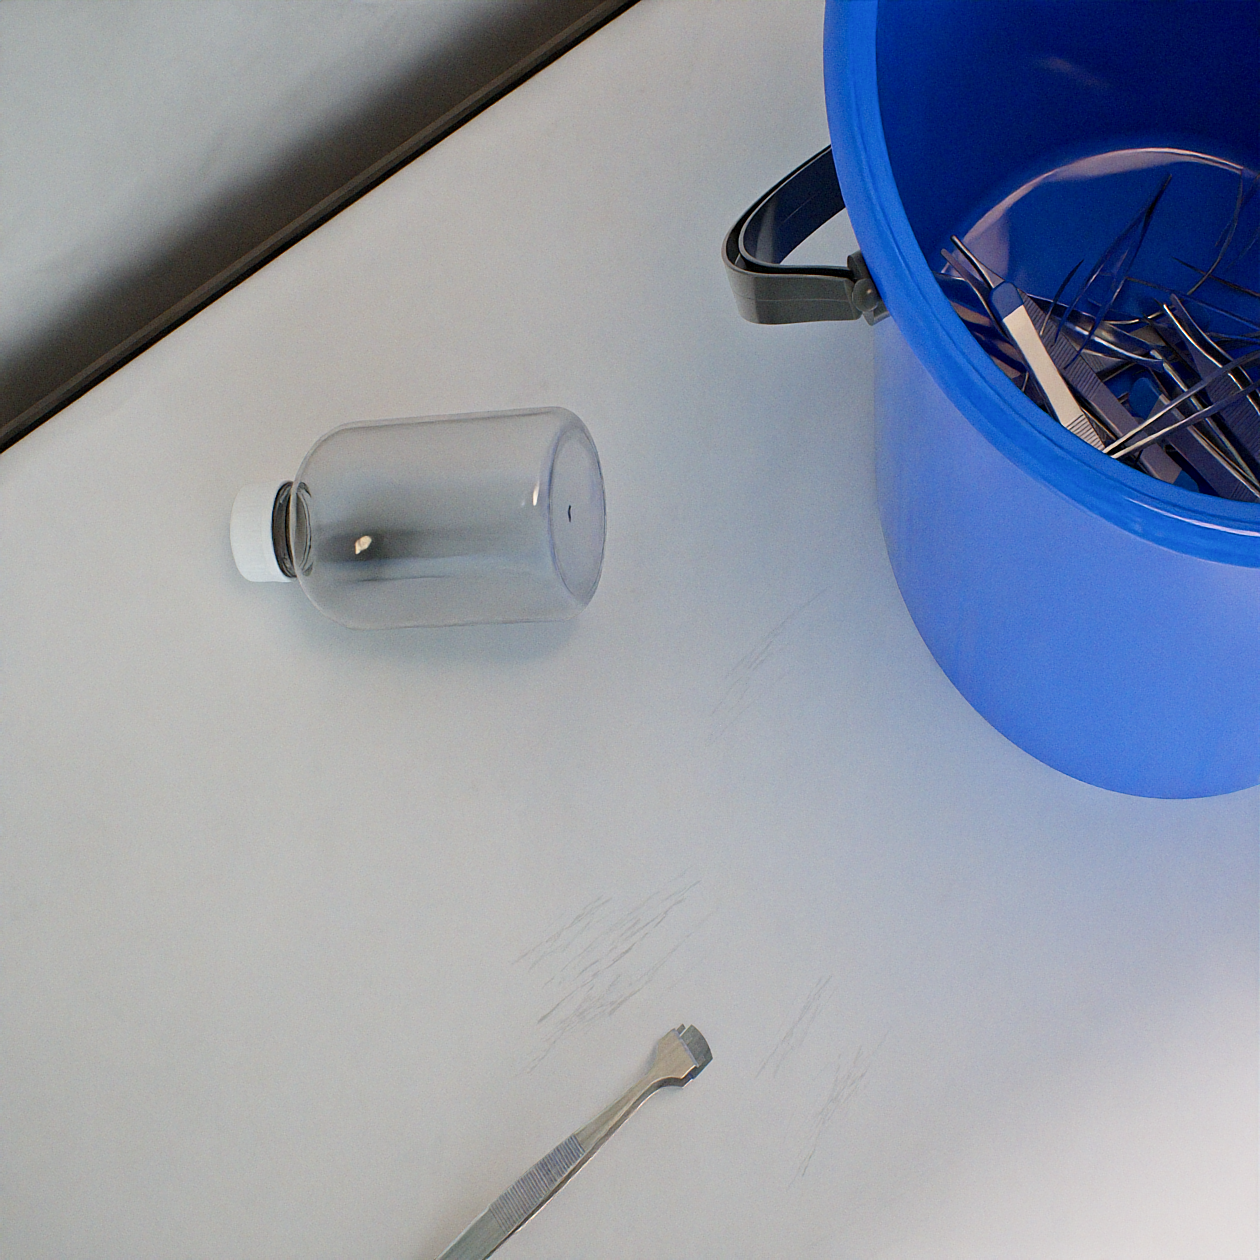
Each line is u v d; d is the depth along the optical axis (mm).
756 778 1309
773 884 1297
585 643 1324
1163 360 1319
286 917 1295
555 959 1289
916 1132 1270
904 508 1257
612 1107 1258
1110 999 1284
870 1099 1274
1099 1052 1278
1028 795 1306
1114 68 1334
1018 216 1366
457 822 1305
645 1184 1265
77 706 1318
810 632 1325
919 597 1295
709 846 1301
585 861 1300
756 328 1361
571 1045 1280
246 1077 1277
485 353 1359
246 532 1307
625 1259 1258
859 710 1316
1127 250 1351
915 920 1293
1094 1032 1280
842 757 1311
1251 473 1311
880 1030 1281
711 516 1339
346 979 1288
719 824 1304
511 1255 1258
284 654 1324
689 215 1375
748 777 1309
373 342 1360
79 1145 1270
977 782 1308
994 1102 1273
